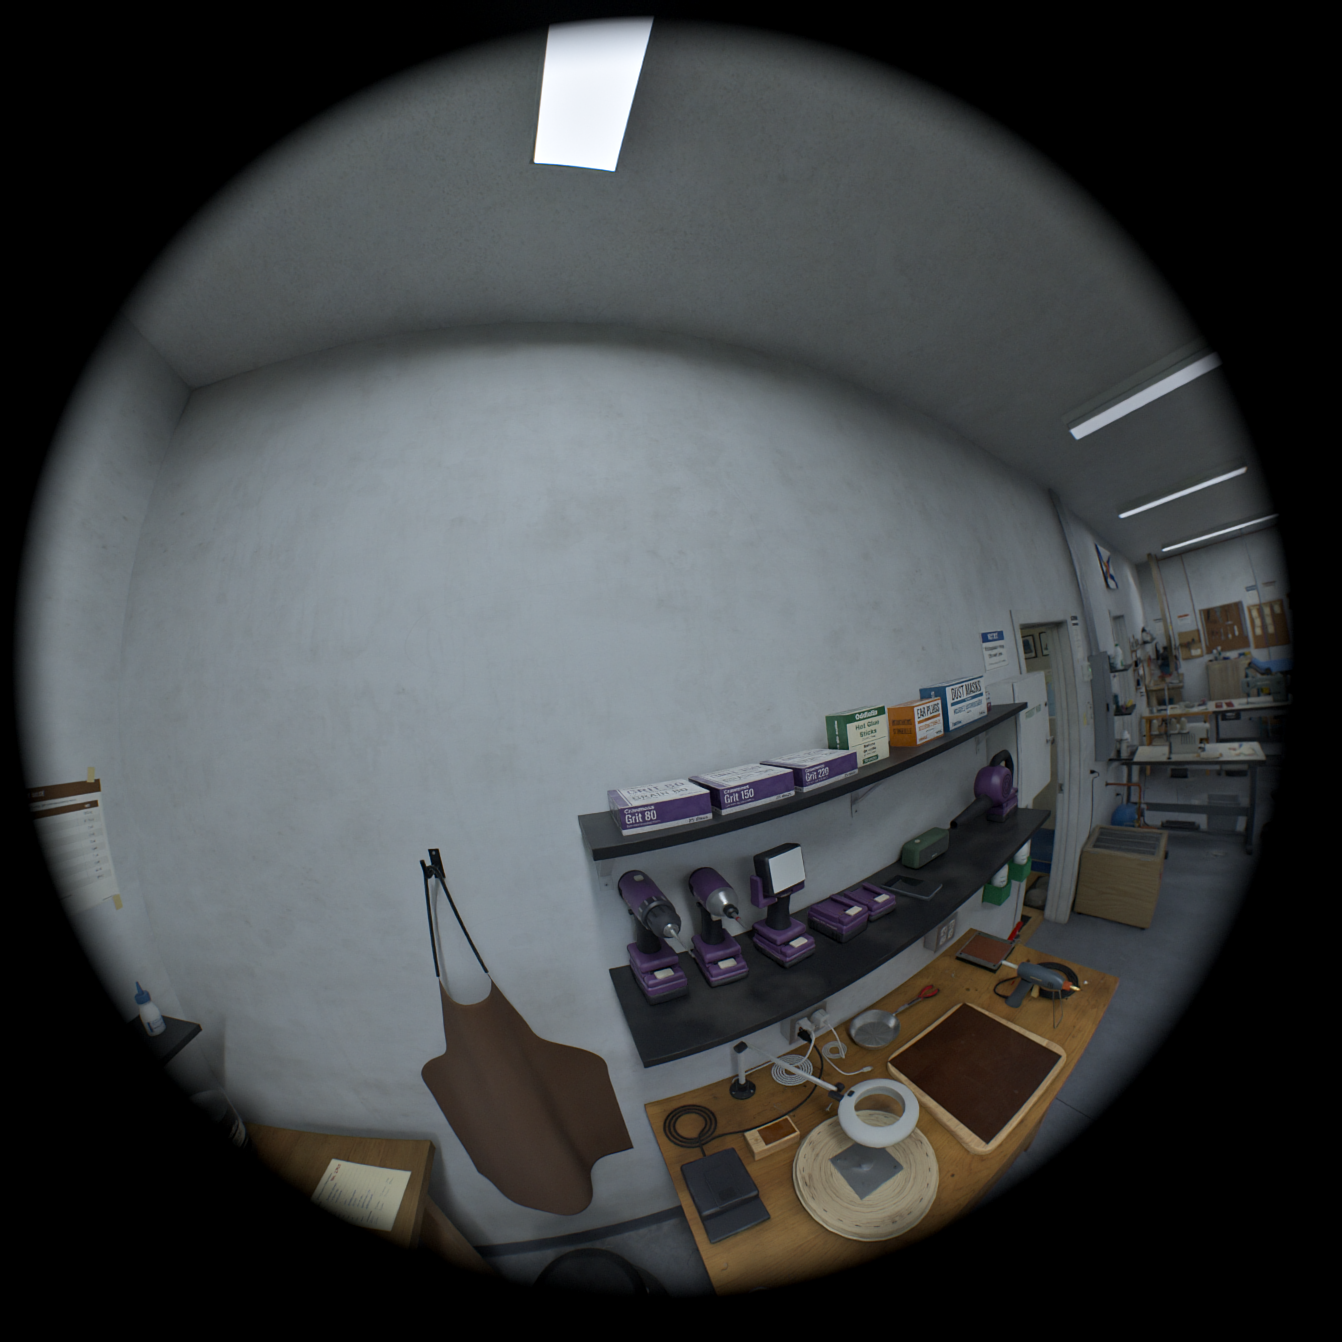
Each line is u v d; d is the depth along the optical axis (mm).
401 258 479
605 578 757
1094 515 2032
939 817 933
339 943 492
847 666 888
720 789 580
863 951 539
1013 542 1345
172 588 460
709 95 238
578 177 401
